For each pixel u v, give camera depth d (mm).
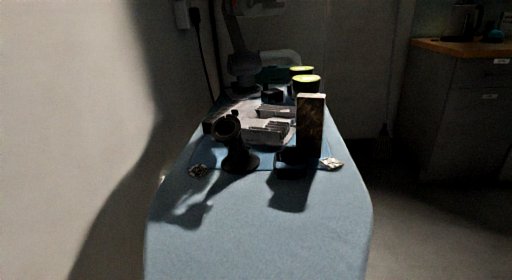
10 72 302
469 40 1605
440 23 1843
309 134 519
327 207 410
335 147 579
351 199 423
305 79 762
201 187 479
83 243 411
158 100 682
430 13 1818
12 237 301
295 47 1278
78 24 409
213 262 333
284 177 479
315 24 1222
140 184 586
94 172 440
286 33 1250
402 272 1258
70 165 389
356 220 381
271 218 397
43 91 346
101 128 460
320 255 332
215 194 458
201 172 518
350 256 328
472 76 1433
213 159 563
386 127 2073
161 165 692
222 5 986
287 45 1276
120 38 520
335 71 2065
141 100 597
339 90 2135
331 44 1972
